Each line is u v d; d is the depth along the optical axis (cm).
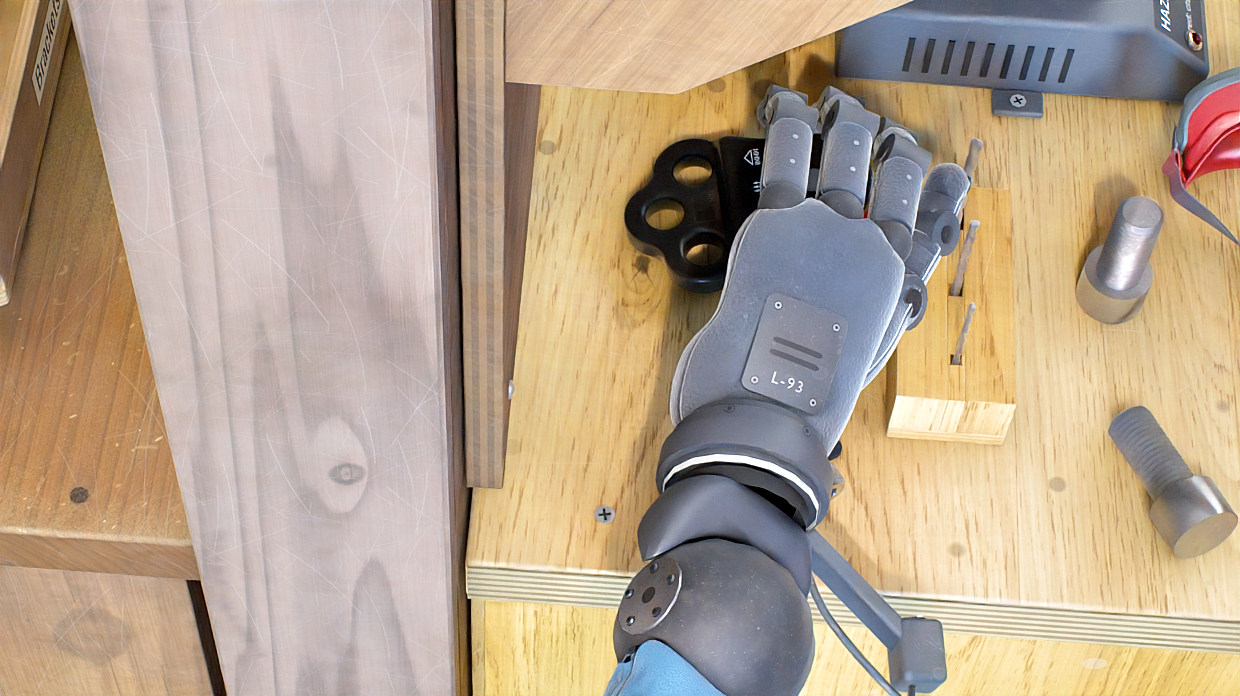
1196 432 107.6
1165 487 103.6
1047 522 105.1
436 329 81.7
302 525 94.3
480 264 87.3
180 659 115.5
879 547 104.2
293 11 68.1
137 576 108.3
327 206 76.0
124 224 77.6
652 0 74.5
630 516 104.5
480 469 100.1
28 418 105.9
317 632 102.5
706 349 94.4
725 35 75.7
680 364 95.2
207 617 115.1
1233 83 109.4
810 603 104.0
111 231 110.9
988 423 105.3
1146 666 111.9
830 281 95.2
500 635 113.5
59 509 103.7
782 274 94.8
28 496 103.9
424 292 79.8
